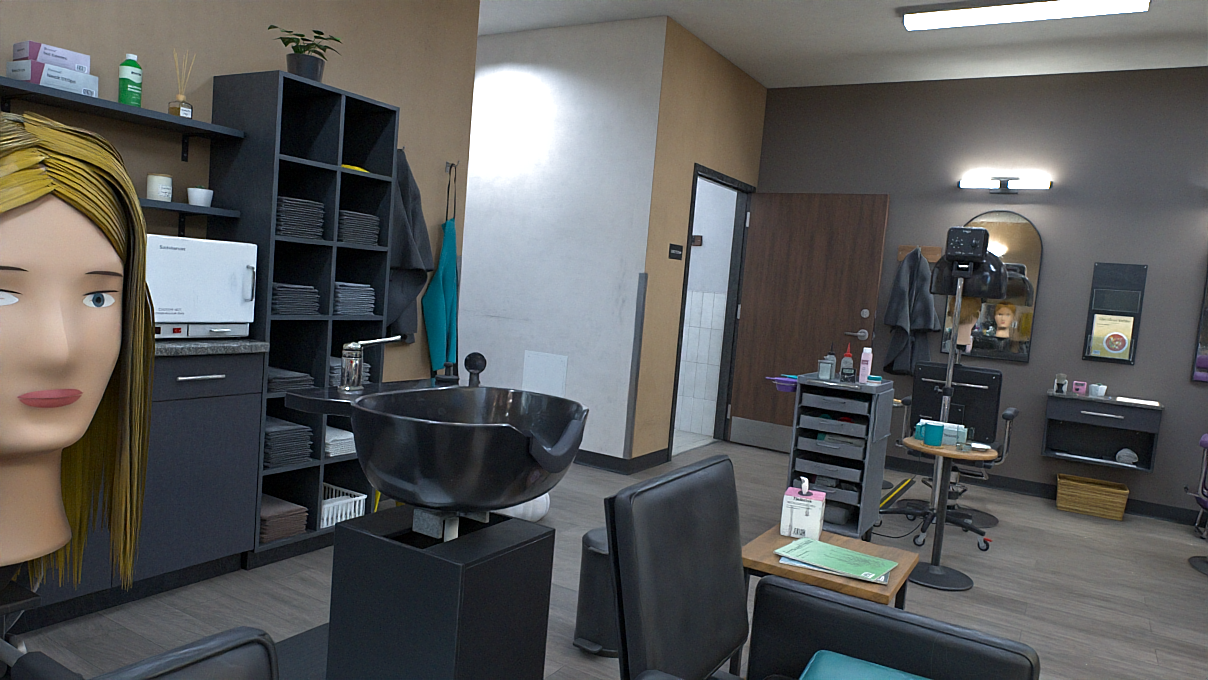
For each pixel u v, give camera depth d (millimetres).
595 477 5045
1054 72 5434
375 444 1627
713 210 6769
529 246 5543
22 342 492
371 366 3549
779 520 4434
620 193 5162
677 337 5601
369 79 3792
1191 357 5110
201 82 3099
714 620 1585
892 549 2362
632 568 1352
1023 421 5609
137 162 2929
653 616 1364
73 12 2696
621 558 1361
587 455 5336
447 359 4329
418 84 4062
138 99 2765
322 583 3045
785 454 6302
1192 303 5100
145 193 2966
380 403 1836
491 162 5697
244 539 3021
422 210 4186
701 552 1548
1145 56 4956
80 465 650
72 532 654
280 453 3150
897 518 4688
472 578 1667
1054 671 2829
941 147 5839
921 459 5963
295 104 3329
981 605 3407
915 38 4989
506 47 5603
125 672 653
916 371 4671
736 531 1677
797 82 6245
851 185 6176
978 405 4528
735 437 6550
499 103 5647
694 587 1519
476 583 1680
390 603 1738
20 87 2393
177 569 2804
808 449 3912
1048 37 4769
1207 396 5073
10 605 568
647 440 5386
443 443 1560
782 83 6312
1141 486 5264
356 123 3560
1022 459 5618
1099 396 5243
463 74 4332
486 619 1725
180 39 3012
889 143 6025
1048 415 5240
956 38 4925
